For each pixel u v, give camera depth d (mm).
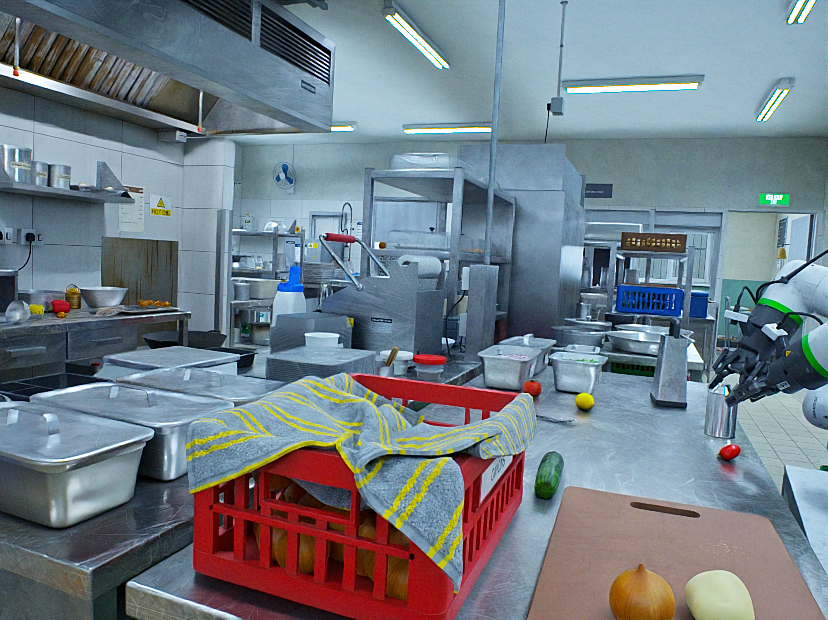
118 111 3518
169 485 928
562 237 3932
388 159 9335
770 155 7488
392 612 579
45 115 3288
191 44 2646
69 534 749
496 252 4080
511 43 4855
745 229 10327
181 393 1096
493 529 760
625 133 7801
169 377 1240
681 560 744
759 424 5102
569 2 4029
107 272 3766
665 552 764
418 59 5377
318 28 4752
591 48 4856
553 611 620
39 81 2992
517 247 4027
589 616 613
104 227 3720
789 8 3730
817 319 1223
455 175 2827
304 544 656
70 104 3386
